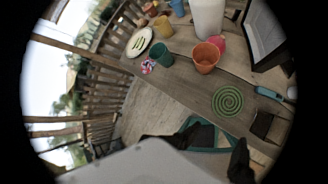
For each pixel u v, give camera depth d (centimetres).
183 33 30.2
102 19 393.8
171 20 35.0
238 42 17.3
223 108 19.6
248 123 13.9
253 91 14.3
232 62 18.9
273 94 8.6
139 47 43.9
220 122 19.4
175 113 102.6
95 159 71.4
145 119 129.6
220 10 10.6
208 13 12.4
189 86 26.9
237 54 17.8
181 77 29.0
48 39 24.8
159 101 118.8
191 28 28.2
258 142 10.1
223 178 12.6
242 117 15.5
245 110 15.3
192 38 27.7
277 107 8.0
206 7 11.0
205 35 21.1
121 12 70.3
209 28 17.3
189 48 28.2
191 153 22.3
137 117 140.9
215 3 9.2
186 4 30.4
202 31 20.1
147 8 36.3
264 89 10.8
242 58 16.8
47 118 43.0
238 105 16.6
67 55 2234.2
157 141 5.6
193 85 26.1
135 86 153.6
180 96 28.3
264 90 10.8
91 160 76.8
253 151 36.7
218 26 15.8
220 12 11.2
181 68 29.3
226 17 18.7
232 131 16.5
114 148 164.1
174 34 32.9
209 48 17.3
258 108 12.6
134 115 146.0
